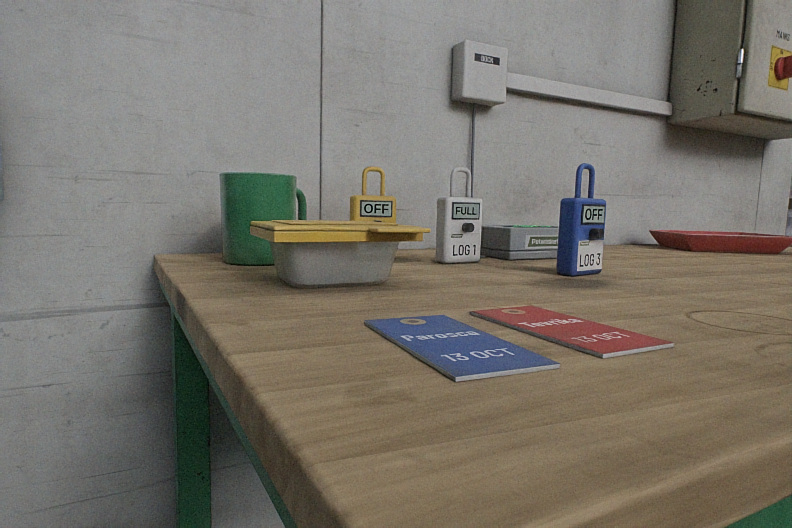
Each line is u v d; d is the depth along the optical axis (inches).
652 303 14.54
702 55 39.33
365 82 29.35
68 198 23.18
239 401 7.75
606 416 6.44
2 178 20.59
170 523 26.93
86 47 22.87
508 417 6.34
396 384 7.42
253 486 28.87
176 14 24.41
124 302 24.74
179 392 23.88
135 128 24.13
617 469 5.12
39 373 23.41
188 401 24.12
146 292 25.15
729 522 5.57
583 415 6.45
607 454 5.43
